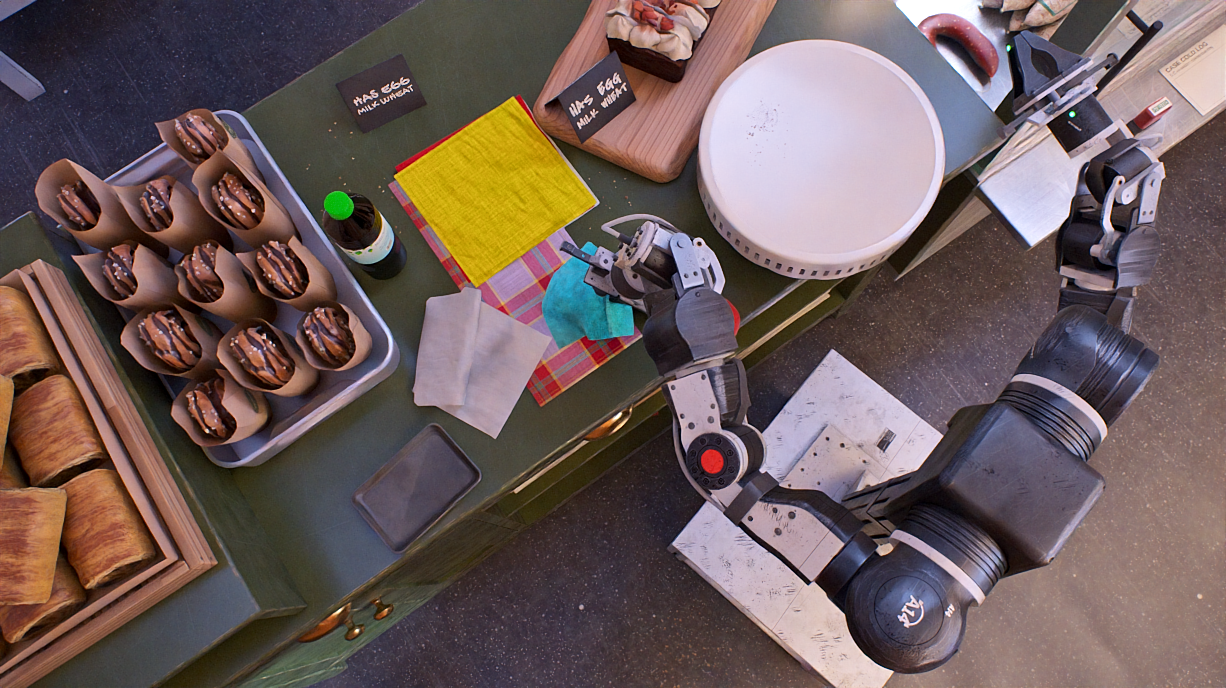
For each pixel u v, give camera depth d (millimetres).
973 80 1561
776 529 889
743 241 1128
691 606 1995
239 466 1121
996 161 1498
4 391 951
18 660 943
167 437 1068
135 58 2377
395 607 1663
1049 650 1950
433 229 1253
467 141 1283
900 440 1601
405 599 1655
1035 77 1042
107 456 996
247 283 1129
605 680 1964
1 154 2321
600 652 1978
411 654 1990
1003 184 1539
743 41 1279
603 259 1055
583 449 1608
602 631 1989
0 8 2100
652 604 1999
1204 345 2100
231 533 1062
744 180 1129
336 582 1147
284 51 2368
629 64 1263
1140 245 1032
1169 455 2042
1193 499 2017
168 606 1000
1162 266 2149
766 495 904
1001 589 1983
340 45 2367
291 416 1143
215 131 1185
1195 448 2044
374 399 1203
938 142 1132
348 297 1236
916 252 1881
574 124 1214
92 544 929
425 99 1309
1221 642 1943
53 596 930
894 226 1108
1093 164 1044
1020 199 1532
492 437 1185
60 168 1124
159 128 1134
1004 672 1942
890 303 2149
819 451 1591
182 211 1100
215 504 1073
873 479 1568
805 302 1660
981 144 1263
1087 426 862
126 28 2400
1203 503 2014
